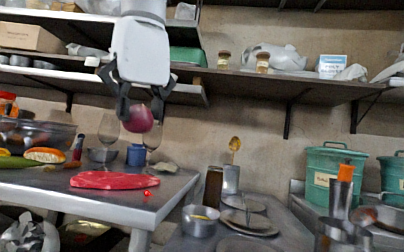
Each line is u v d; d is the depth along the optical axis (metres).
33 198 0.467
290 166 1.067
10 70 0.916
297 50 1.119
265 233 0.530
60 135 0.891
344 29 1.096
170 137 1.169
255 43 1.154
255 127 1.110
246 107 1.127
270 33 1.148
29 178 0.541
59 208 0.457
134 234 0.437
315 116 1.074
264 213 0.722
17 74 0.994
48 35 0.969
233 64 1.160
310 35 1.117
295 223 0.663
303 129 1.076
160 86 0.375
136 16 0.309
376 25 1.077
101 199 0.457
